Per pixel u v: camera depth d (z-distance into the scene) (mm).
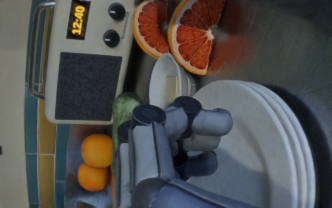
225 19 299
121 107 463
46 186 796
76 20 468
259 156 205
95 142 622
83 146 632
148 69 491
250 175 213
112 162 479
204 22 301
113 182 622
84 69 514
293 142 178
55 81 509
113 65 529
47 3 472
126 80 598
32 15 547
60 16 459
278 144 179
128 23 502
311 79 197
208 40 312
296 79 211
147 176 94
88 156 617
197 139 161
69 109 541
